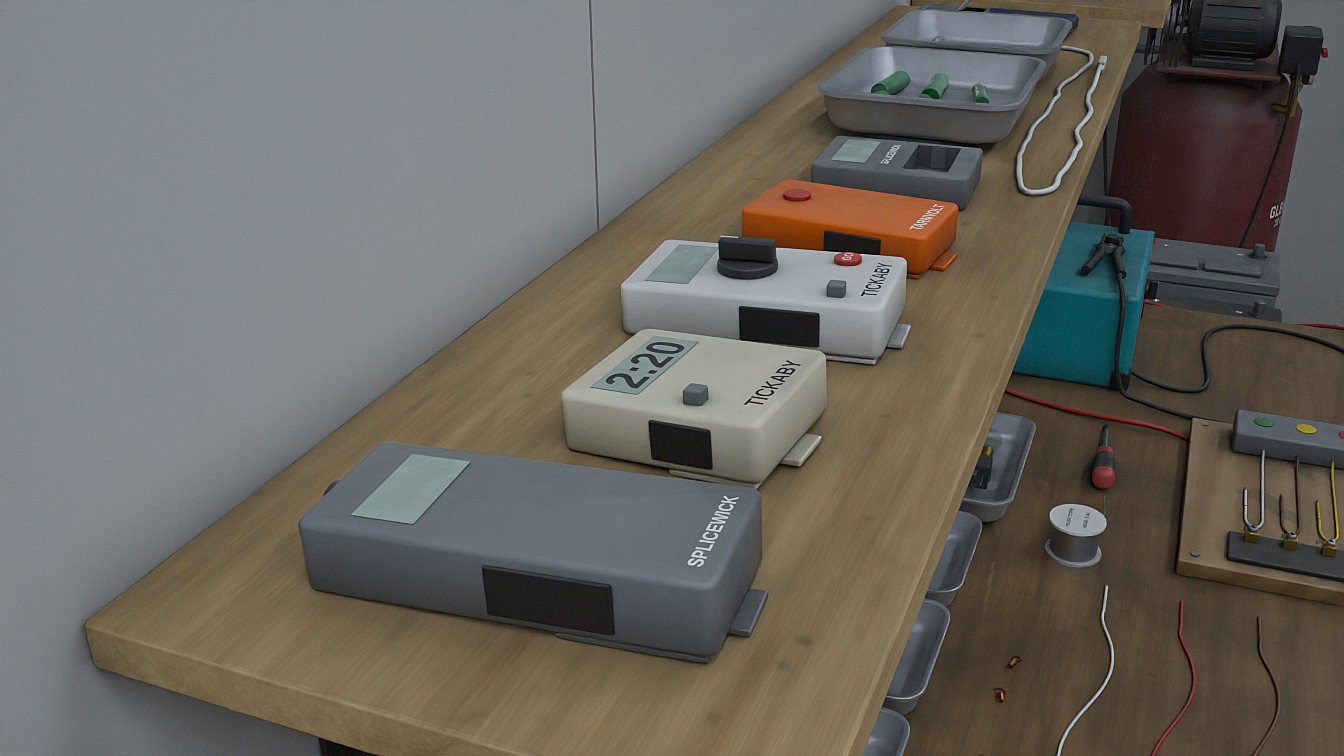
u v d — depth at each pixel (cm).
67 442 42.2
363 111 54.5
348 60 52.9
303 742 57.8
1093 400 161.5
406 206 58.7
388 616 44.0
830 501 50.3
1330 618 121.0
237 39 46.6
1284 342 176.3
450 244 62.8
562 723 39.1
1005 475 143.1
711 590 39.9
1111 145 353.8
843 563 46.5
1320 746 105.6
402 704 40.0
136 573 46.2
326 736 41.2
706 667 41.4
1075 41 125.3
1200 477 141.0
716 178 87.2
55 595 42.7
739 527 42.6
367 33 53.9
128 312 43.8
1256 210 279.3
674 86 86.3
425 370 61.2
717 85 94.0
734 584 42.1
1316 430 144.2
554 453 53.9
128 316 43.8
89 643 44.2
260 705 41.8
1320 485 139.1
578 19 71.7
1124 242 174.7
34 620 42.0
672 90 86.1
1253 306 212.6
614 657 41.9
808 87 109.5
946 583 125.1
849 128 93.6
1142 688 112.6
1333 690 111.9
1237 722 108.5
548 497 44.8
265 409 51.6
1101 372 163.4
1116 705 110.7
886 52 105.2
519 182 68.3
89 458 43.2
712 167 89.4
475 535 42.8
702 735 38.6
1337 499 136.5
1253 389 163.7
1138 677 113.9
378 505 44.8
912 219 71.7
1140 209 300.4
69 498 42.6
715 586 40.0
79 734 44.7
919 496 50.6
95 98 41.0
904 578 45.7
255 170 48.7
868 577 45.7
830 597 44.7
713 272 64.3
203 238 46.7
